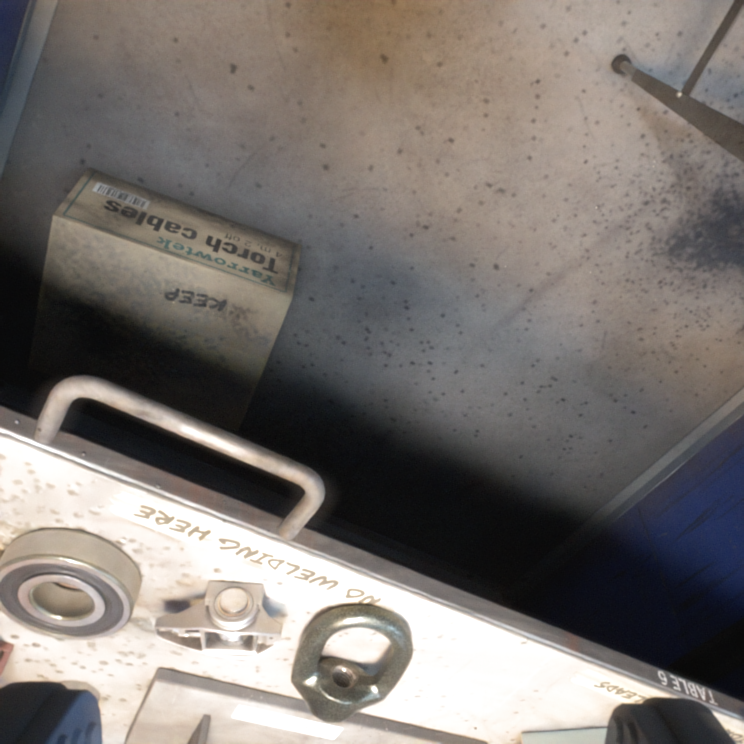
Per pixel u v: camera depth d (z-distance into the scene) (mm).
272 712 481
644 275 1340
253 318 1195
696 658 1316
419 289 1359
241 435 1578
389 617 422
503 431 1570
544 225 1281
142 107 1161
